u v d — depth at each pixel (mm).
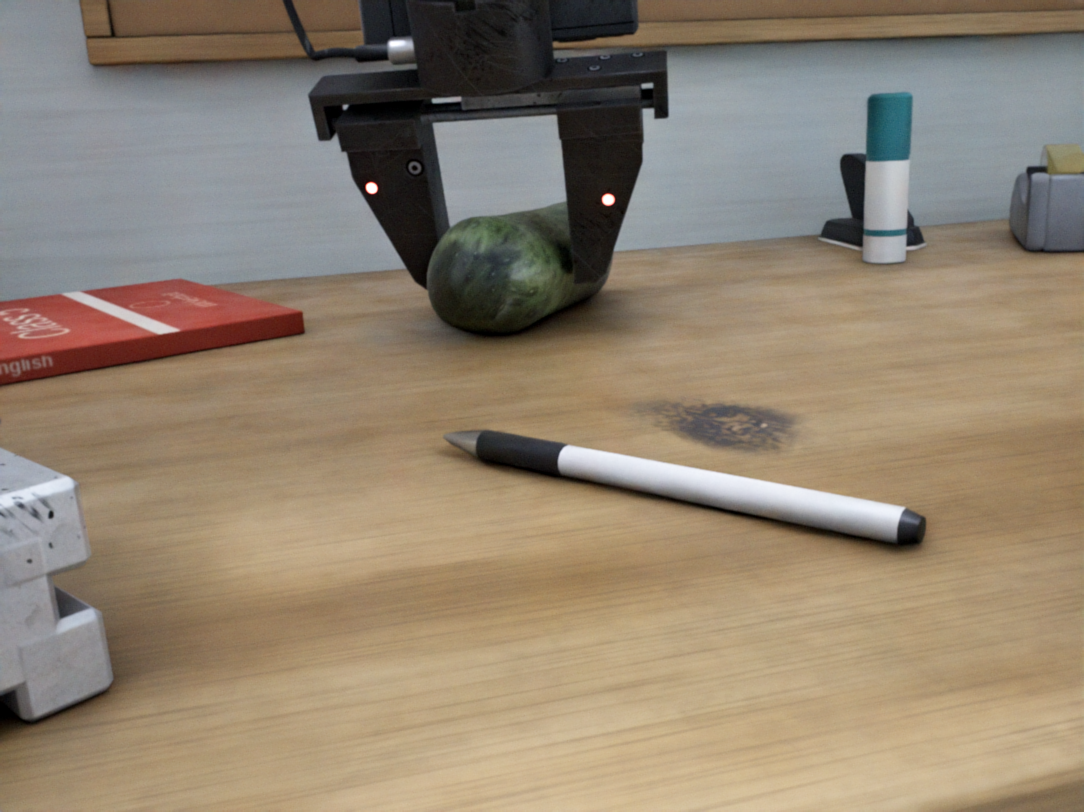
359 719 174
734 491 250
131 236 658
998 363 382
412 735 169
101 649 183
